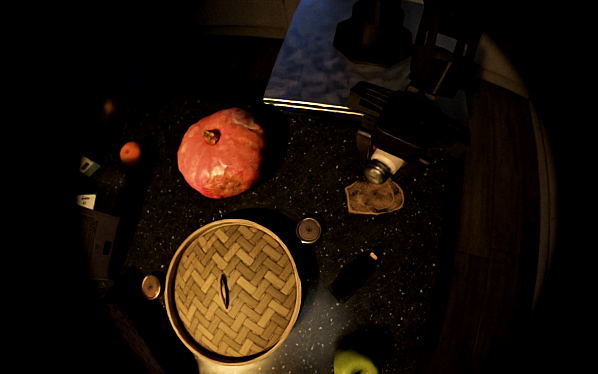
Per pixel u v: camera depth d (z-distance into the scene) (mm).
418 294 377
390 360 351
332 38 525
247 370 357
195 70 1728
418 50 183
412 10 550
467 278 1211
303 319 377
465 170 1380
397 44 492
